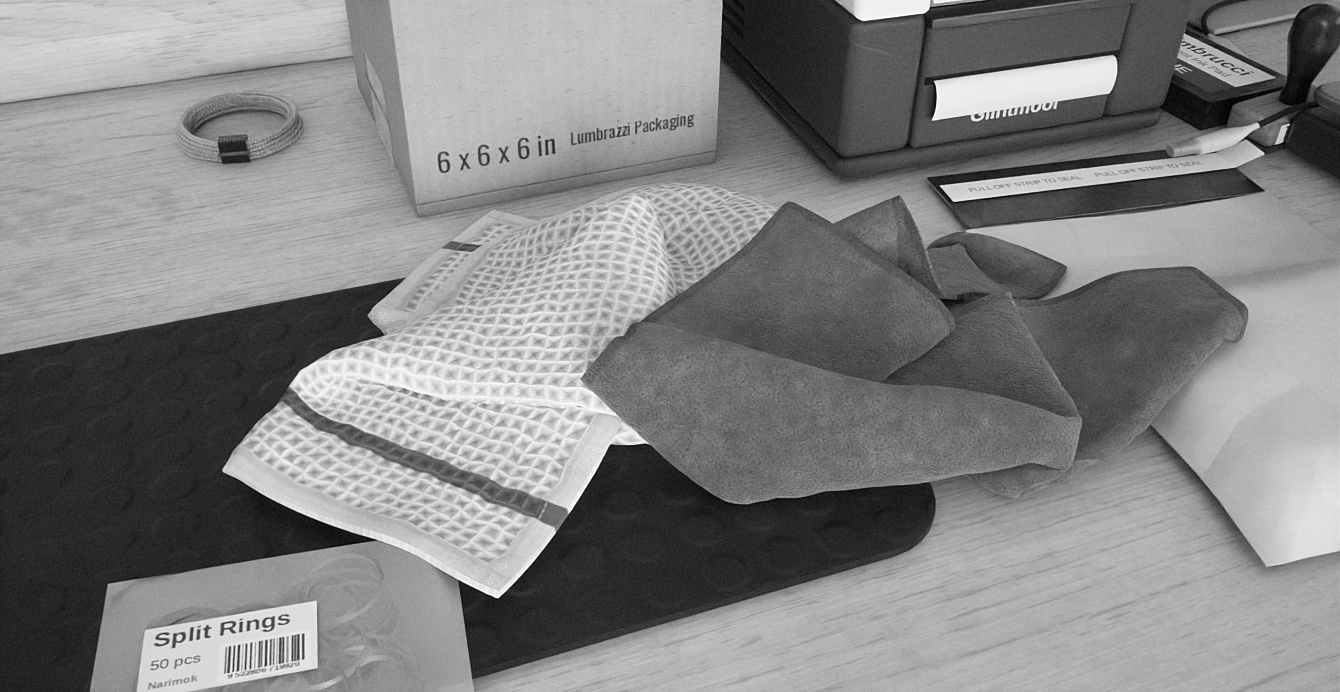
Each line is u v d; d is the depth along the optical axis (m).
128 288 0.528
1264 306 0.472
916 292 0.458
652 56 0.575
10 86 0.672
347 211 0.583
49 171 0.614
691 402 0.410
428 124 0.552
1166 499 0.425
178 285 0.531
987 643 0.373
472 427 0.431
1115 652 0.370
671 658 0.367
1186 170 0.611
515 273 0.517
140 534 0.402
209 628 0.354
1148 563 0.400
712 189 0.557
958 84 0.582
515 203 0.591
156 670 0.342
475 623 0.373
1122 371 0.452
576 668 0.364
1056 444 0.408
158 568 0.390
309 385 0.447
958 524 0.414
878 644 0.372
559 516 0.398
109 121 0.660
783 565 0.393
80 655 0.362
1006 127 0.613
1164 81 0.630
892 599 0.387
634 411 0.410
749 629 0.377
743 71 0.692
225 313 0.506
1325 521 0.394
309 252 0.553
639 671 0.363
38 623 0.372
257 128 0.655
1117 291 0.481
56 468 0.428
